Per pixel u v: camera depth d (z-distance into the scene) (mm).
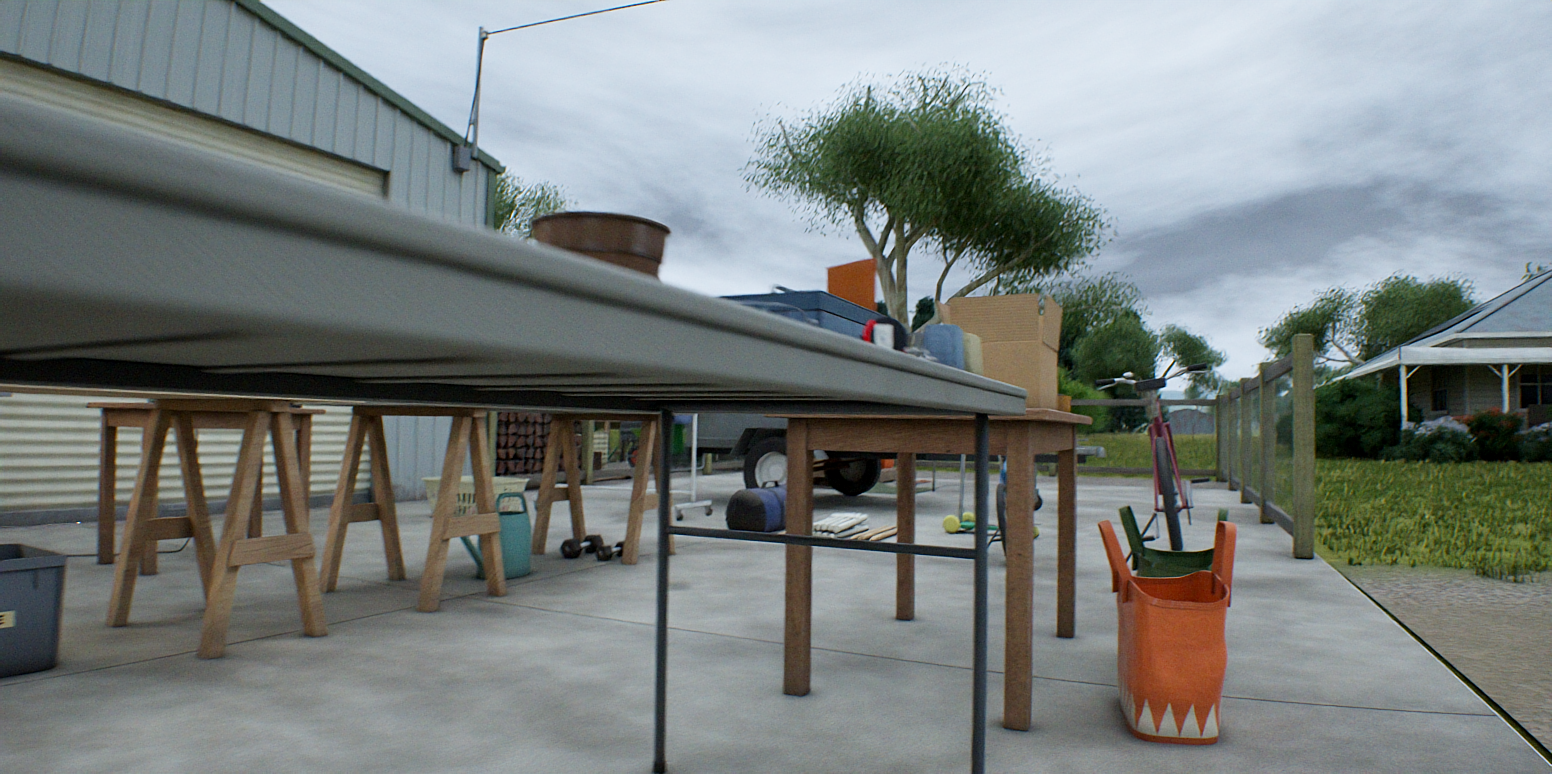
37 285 172
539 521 4348
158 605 2792
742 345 480
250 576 3431
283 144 6019
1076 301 31169
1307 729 1812
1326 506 7400
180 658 2189
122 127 186
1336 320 38029
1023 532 1890
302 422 4009
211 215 210
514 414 8373
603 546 4154
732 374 469
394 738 1732
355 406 3375
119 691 1872
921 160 27136
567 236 910
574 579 3644
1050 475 12550
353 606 2974
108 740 1570
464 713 1913
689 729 1860
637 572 3846
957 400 955
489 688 2107
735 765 1662
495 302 305
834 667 2369
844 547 1475
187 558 3773
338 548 3239
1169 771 1615
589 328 354
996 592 3500
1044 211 28551
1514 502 7275
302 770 1530
